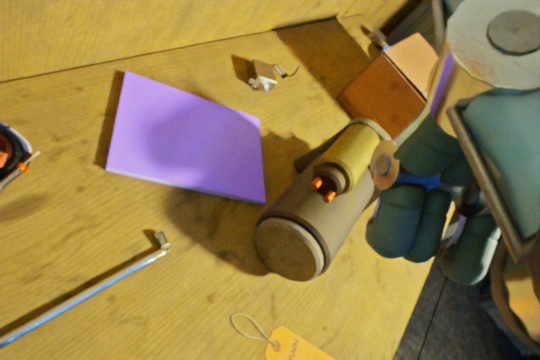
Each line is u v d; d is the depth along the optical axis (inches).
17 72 17.25
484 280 101.22
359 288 23.32
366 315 22.49
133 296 15.49
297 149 26.88
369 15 53.93
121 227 16.69
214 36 27.51
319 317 20.42
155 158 19.12
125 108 19.62
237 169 22.01
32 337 12.89
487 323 91.22
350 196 20.17
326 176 17.69
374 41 46.31
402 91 30.26
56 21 16.31
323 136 29.63
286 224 17.48
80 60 19.56
